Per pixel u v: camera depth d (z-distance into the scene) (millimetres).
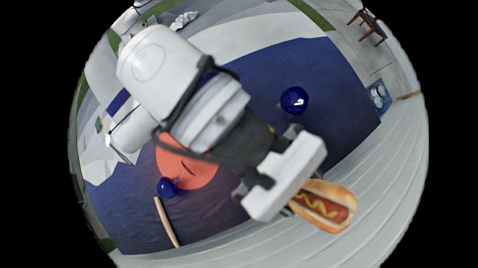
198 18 579
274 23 575
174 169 553
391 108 1056
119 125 224
